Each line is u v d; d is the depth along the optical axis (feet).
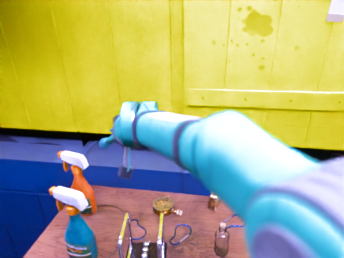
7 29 3.212
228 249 2.538
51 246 2.626
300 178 0.589
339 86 2.765
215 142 0.813
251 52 2.764
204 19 2.706
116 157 3.497
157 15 2.848
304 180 0.571
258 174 0.684
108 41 3.059
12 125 3.818
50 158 3.516
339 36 2.574
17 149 3.753
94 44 3.103
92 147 3.754
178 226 2.801
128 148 1.892
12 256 4.435
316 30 2.584
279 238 0.539
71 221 2.277
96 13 2.950
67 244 2.377
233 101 2.994
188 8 2.689
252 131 0.808
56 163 3.427
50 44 3.198
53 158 3.514
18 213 3.960
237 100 2.981
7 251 4.398
